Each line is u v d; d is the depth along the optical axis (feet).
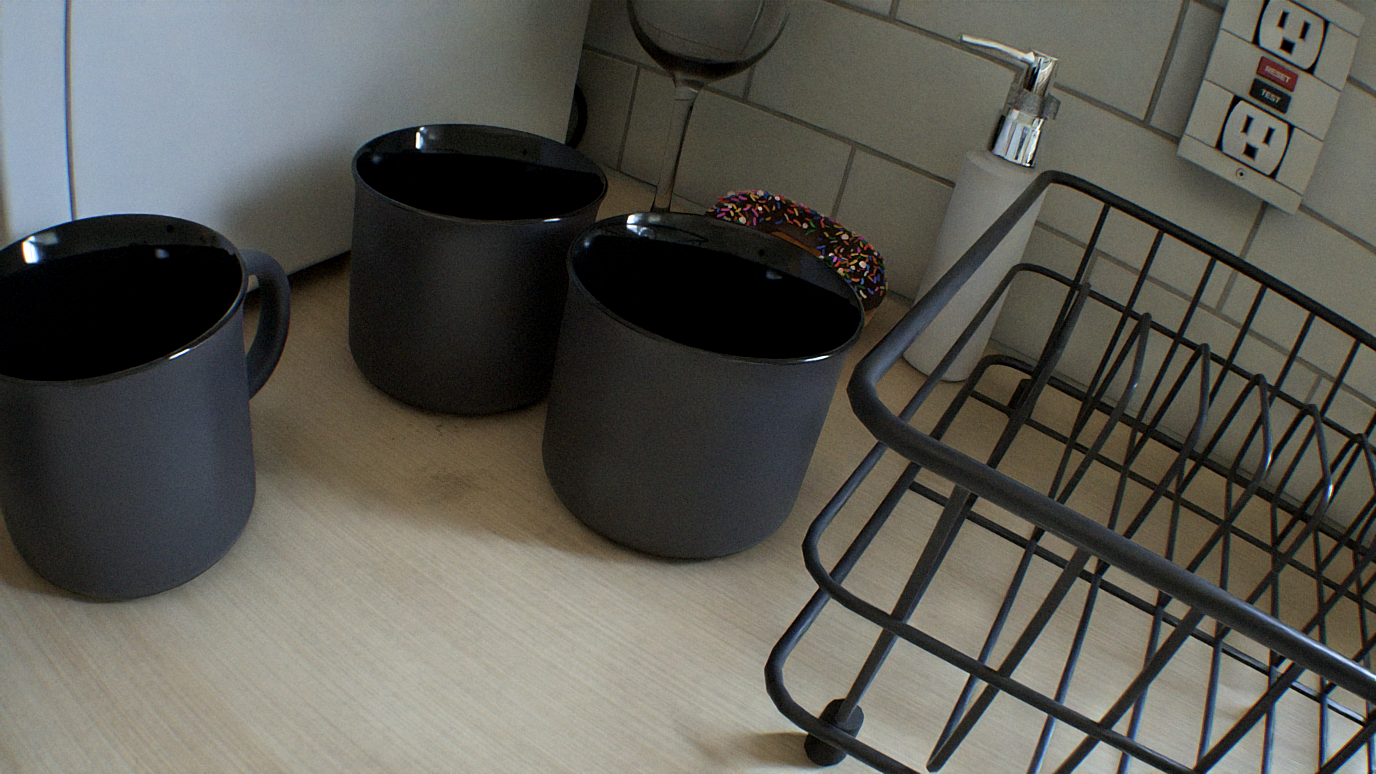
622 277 1.125
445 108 1.431
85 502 0.705
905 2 1.541
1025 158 1.333
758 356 1.195
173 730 0.708
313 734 0.755
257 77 1.069
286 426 1.099
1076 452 1.446
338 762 0.738
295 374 1.190
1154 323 1.350
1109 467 1.314
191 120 1.007
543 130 1.696
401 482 1.067
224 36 0.988
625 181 2.027
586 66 1.949
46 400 0.636
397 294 1.076
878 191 1.723
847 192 1.758
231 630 0.824
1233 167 1.276
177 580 0.815
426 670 0.852
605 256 1.083
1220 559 1.271
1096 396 1.288
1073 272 1.578
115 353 0.938
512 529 1.045
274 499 0.990
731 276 1.165
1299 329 1.368
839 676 0.958
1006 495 0.589
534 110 1.641
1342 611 1.211
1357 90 1.150
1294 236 1.316
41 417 0.646
